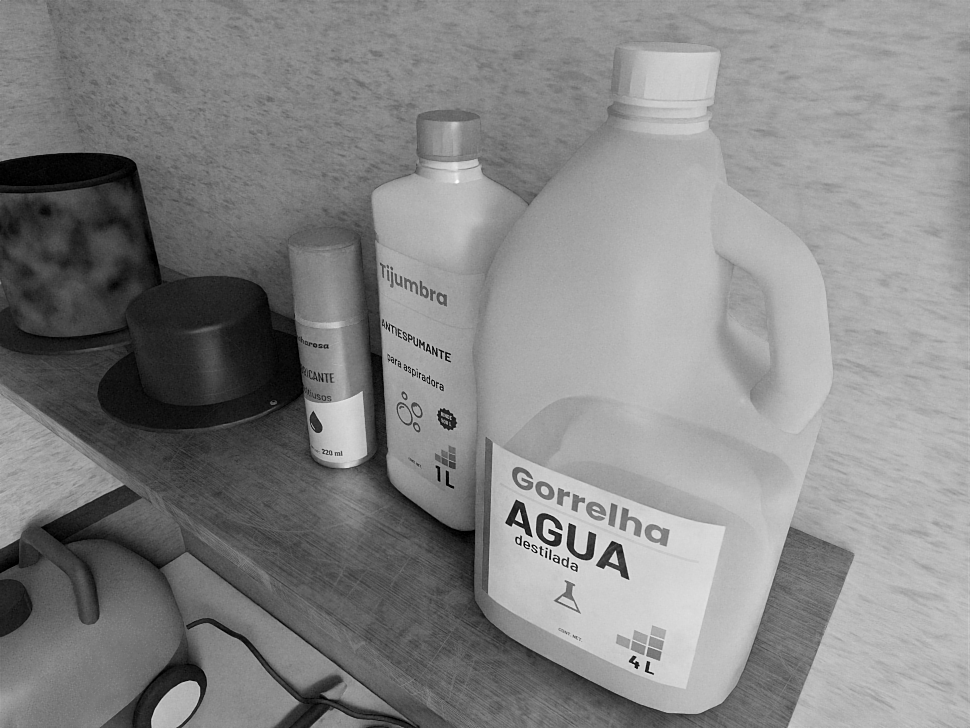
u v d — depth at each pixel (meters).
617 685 0.361
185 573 1.175
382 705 0.973
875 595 0.473
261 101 0.656
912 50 0.348
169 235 0.851
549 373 0.447
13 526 0.973
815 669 0.525
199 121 0.726
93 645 0.825
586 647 0.360
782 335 0.306
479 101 0.511
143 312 0.581
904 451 0.425
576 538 0.332
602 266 0.429
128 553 0.939
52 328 0.686
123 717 0.871
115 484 1.080
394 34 0.534
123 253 0.690
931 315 0.388
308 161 0.648
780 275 0.317
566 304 0.433
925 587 0.450
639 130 0.292
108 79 0.798
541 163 0.500
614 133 0.298
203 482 0.515
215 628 1.080
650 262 0.414
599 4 0.432
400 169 0.583
